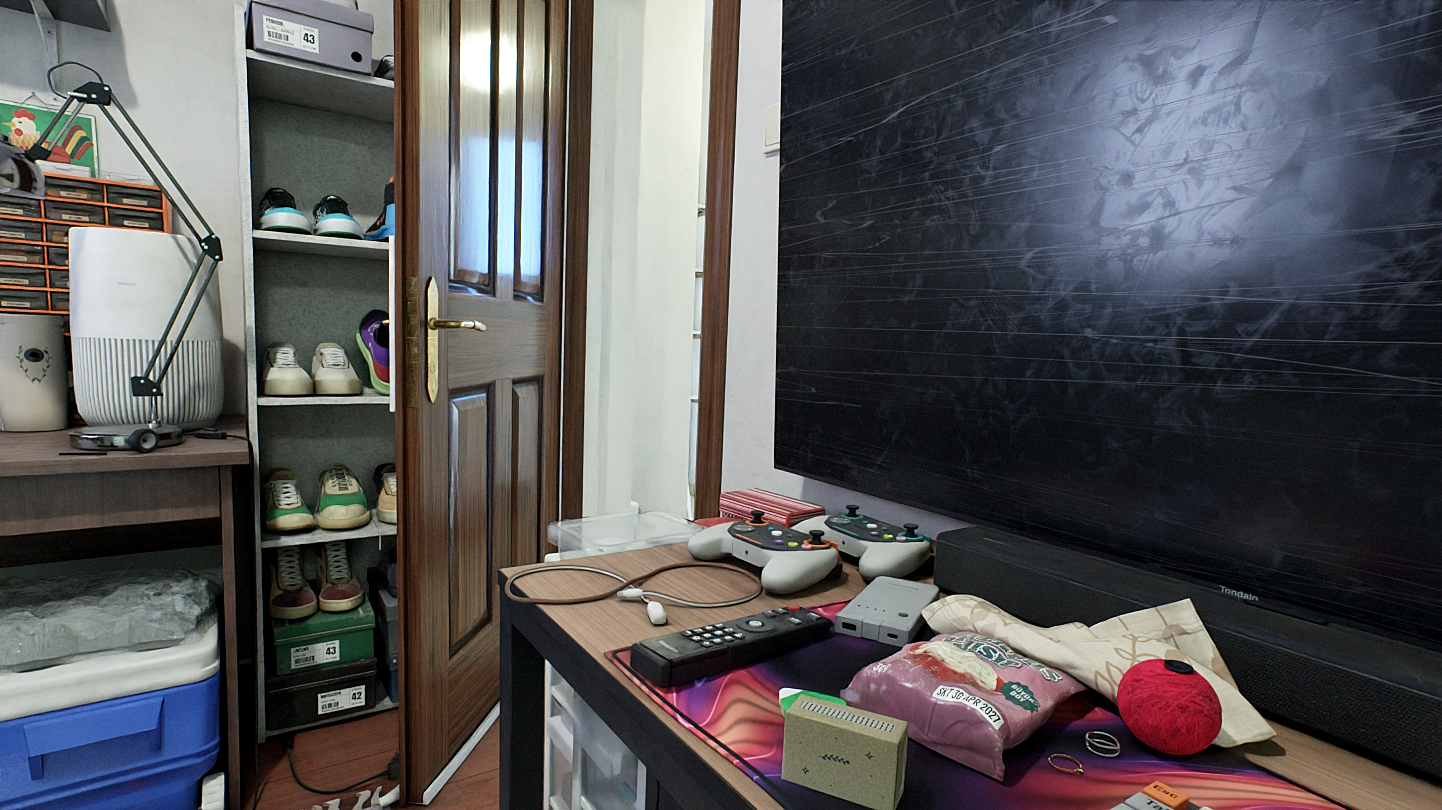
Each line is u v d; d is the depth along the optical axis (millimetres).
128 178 1609
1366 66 560
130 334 1419
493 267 1718
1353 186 569
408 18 1323
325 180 1919
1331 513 591
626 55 2343
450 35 1461
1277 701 532
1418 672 486
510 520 1890
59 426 1496
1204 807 390
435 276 1431
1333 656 512
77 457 1231
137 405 1441
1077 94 743
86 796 1263
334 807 1460
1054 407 785
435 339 1434
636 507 2574
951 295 889
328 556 1876
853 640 650
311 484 1978
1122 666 531
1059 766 465
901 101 935
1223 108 637
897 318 964
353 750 1666
